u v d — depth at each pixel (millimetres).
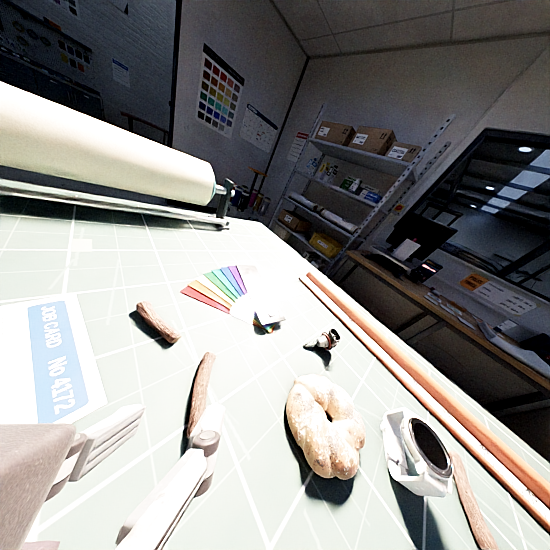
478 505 180
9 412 112
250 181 2989
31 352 138
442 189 10485
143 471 115
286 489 134
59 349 146
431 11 1232
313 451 145
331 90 2064
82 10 3300
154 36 3933
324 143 1771
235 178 2795
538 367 861
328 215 1896
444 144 1406
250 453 142
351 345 310
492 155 5837
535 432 1128
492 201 8969
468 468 209
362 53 1790
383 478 166
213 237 439
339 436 157
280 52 2035
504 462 222
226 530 109
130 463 115
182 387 160
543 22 1038
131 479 110
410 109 1565
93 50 3635
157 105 4682
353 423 172
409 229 1418
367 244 1949
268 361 217
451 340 1526
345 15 1531
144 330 187
